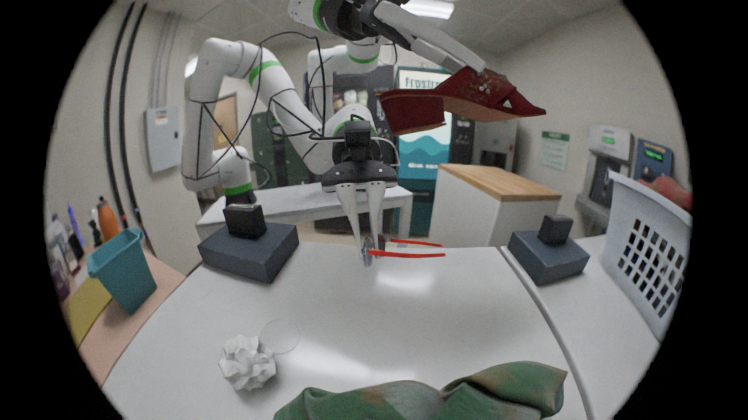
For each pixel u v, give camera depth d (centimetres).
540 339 14.2
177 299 19.1
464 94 14.0
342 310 24.5
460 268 32.2
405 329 21.3
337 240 206.6
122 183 49.6
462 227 109.0
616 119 36.1
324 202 72.0
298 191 85.4
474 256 35.2
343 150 34.8
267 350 14.4
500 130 155.6
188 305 19.0
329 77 63.3
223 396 8.7
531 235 31.9
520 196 73.1
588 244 30.3
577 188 92.2
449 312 23.1
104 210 13.5
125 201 53.4
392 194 80.9
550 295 20.7
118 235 15.3
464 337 18.7
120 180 47.4
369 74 147.7
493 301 23.5
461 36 155.9
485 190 84.9
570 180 100.7
